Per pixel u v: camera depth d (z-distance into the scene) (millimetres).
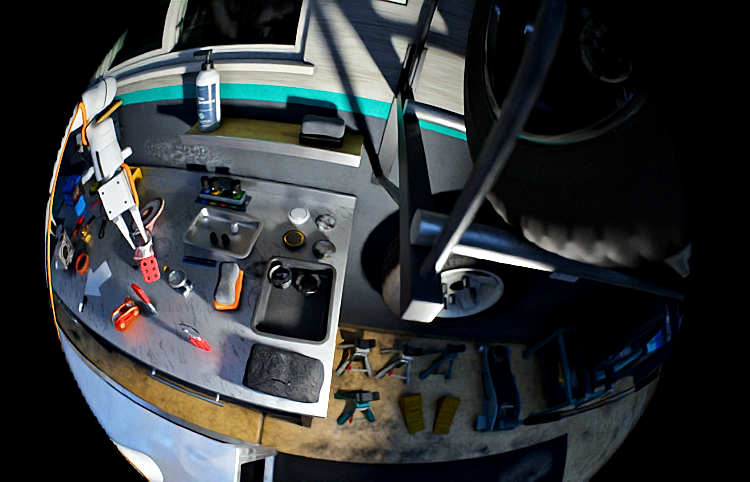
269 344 581
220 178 831
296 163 803
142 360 459
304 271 714
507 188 281
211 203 794
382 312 1418
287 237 762
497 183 305
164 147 747
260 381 502
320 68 589
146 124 670
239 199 804
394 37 521
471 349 1625
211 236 683
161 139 722
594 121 401
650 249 105
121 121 638
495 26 352
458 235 215
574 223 176
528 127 275
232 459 382
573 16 244
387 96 638
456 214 203
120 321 457
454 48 524
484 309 924
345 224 854
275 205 847
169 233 696
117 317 456
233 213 758
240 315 607
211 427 1036
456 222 206
